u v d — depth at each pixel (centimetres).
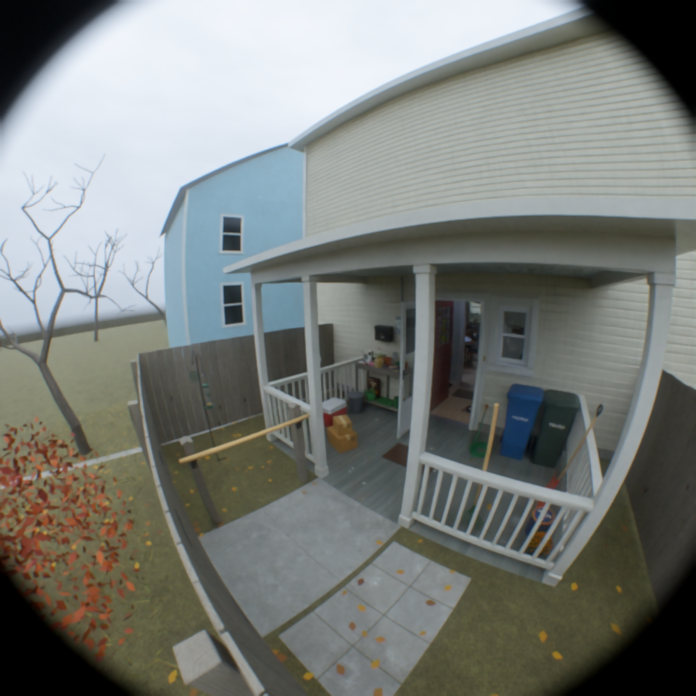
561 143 195.0
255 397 440.6
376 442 360.4
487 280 324.9
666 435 109.8
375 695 56.7
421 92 305.6
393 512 222.1
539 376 289.7
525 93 197.4
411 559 161.6
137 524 160.5
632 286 178.9
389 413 453.7
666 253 55.1
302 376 396.0
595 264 84.5
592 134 160.6
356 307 507.1
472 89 247.2
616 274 121.4
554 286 258.3
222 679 21.7
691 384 129.0
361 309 498.4
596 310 220.6
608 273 142.7
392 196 404.9
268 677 24.1
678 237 49.2
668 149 101.8
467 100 260.9
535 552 116.2
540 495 115.8
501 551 135.9
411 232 142.0
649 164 123.6
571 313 247.2
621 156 144.9
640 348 180.2
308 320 248.5
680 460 83.3
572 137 180.6
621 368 201.2
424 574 144.1
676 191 110.5
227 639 24.1
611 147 150.0
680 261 126.7
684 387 97.4
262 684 17.6
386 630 99.0
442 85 275.8
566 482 186.6
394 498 242.9
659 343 64.2
